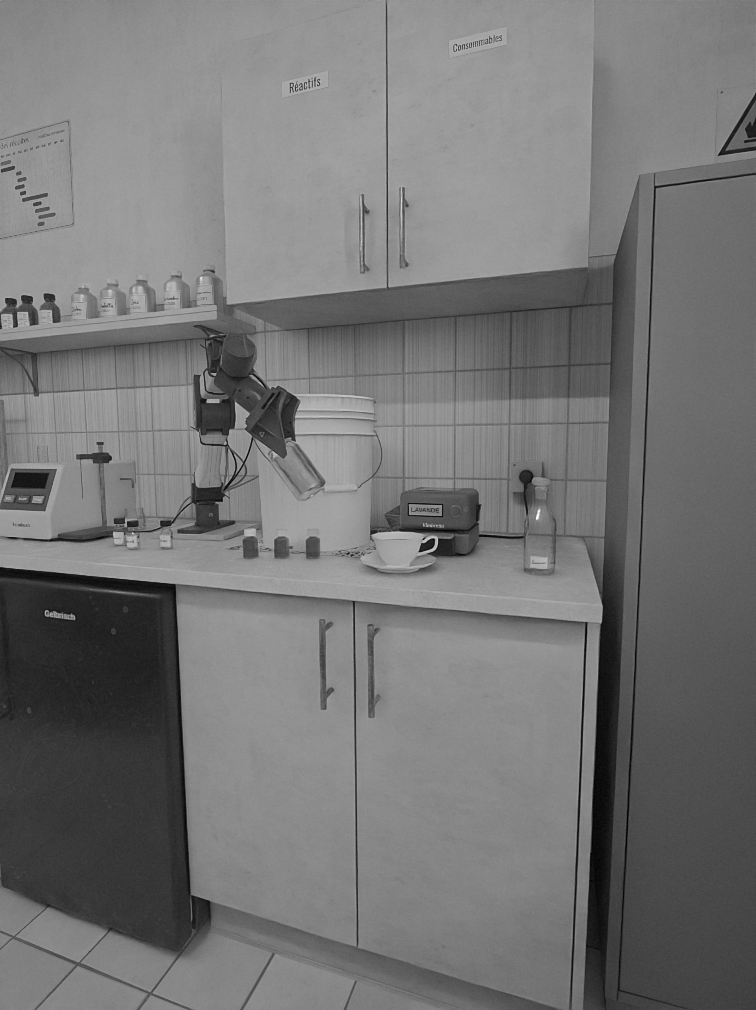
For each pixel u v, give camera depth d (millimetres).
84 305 1696
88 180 1796
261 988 1098
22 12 1821
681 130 1241
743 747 917
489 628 888
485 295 1256
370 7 1148
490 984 949
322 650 944
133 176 1736
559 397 1384
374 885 1006
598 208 1313
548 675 865
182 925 1139
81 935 1218
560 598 826
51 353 1920
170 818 1103
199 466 1388
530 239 1090
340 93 1187
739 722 916
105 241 1796
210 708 1089
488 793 916
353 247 1211
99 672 1124
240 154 1278
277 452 977
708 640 919
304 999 1076
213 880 1131
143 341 1748
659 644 945
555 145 1058
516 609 831
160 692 1076
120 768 1132
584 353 1355
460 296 1263
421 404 1502
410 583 922
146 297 1627
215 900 1134
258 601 1028
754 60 1183
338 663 985
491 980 947
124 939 1209
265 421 975
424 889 973
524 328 1395
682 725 945
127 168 1741
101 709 1133
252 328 1624
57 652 1159
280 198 1256
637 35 1250
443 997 1054
